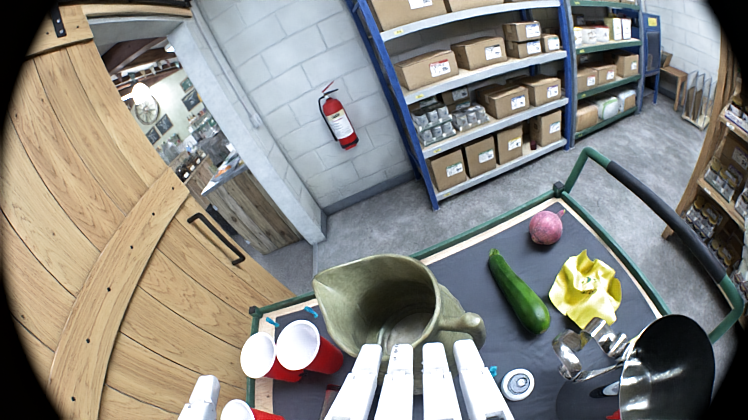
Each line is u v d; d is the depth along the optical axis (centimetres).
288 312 55.8
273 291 97.6
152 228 48.1
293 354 38.3
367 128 192.1
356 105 178.8
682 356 7.4
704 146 42.0
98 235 30.6
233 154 222.0
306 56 148.2
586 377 16.4
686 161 100.6
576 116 157.4
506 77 181.2
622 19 105.0
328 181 215.1
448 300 30.6
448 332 27.5
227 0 106.7
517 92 143.7
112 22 35.3
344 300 32.0
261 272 95.5
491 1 103.0
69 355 11.8
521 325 35.1
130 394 21.3
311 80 160.0
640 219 104.5
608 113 162.8
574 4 97.4
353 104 177.8
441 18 105.6
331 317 28.2
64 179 22.3
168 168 60.4
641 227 100.9
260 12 120.0
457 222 172.9
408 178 228.3
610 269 31.0
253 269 91.0
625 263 31.4
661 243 85.4
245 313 74.4
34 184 13.2
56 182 19.8
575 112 154.8
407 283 38.1
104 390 15.8
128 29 49.0
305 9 126.7
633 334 22.6
